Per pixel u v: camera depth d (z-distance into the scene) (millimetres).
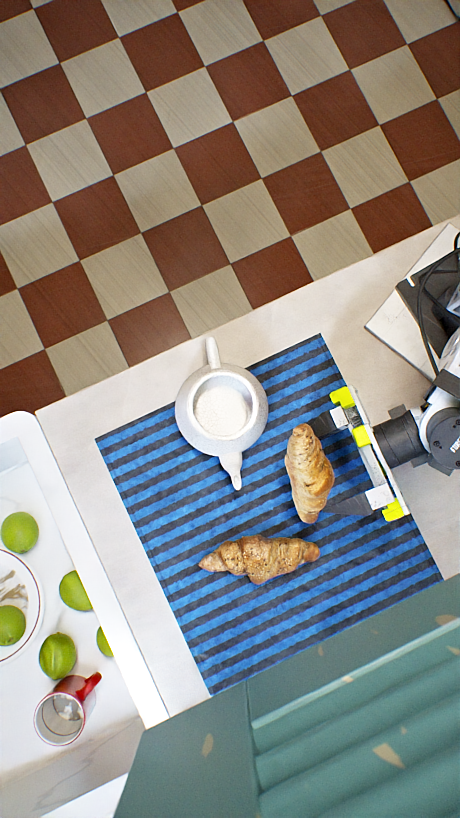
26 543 1022
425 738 185
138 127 1902
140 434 892
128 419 898
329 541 877
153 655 862
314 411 898
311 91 1919
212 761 225
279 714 243
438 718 188
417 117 1911
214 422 888
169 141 1898
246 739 229
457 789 157
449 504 888
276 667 293
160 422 894
